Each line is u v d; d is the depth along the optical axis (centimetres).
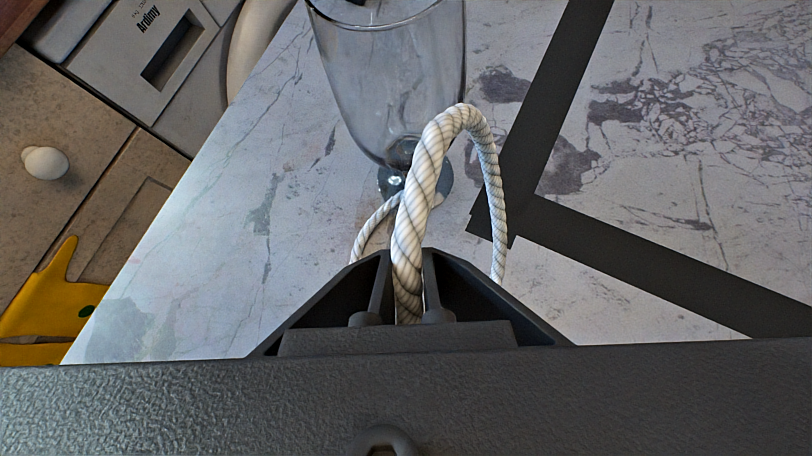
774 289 23.7
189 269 28.9
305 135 31.1
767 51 28.4
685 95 28.2
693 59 28.9
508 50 31.1
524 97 29.7
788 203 25.1
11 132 38.3
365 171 29.5
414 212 8.6
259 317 27.2
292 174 30.2
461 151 29.0
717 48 28.9
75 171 45.5
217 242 29.3
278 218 29.3
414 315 9.7
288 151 30.9
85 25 40.6
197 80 57.4
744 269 24.3
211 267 28.8
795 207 25.0
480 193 27.9
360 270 8.7
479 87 30.5
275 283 27.8
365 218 28.4
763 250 24.5
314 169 30.1
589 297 24.9
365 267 8.9
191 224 30.0
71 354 28.1
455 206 27.8
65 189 45.3
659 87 28.6
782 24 28.9
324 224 28.7
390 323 8.2
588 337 24.2
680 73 28.7
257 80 33.4
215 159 31.5
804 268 23.9
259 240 28.9
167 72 52.8
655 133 27.6
